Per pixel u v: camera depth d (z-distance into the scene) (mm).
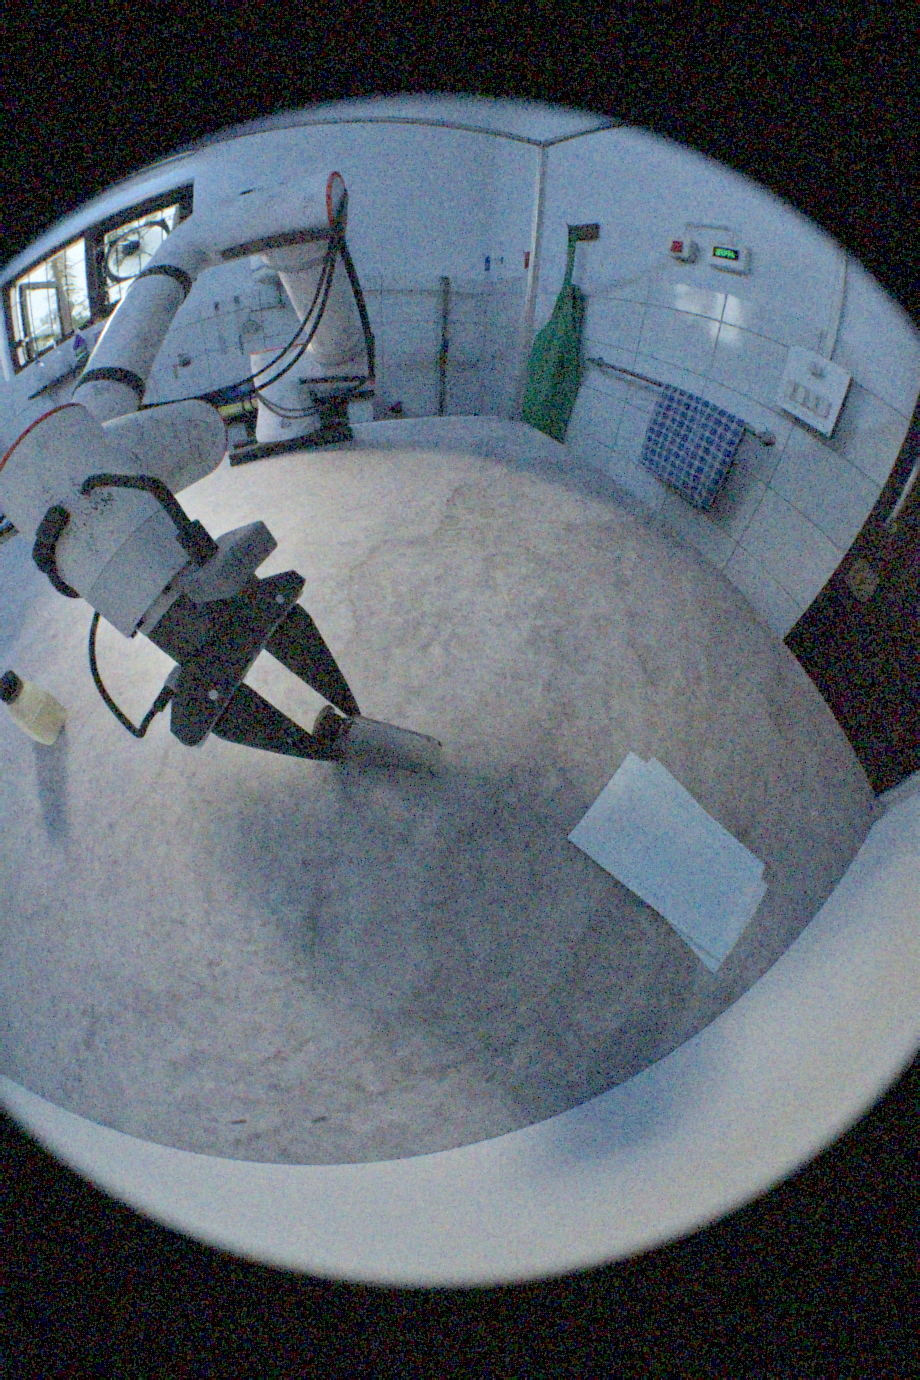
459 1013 181
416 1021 177
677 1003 170
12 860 186
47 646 350
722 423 592
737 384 523
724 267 275
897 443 196
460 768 284
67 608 396
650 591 422
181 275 151
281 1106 125
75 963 153
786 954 168
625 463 1058
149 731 289
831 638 468
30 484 90
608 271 605
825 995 84
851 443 317
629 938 206
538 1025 174
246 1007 171
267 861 235
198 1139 84
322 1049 160
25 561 517
